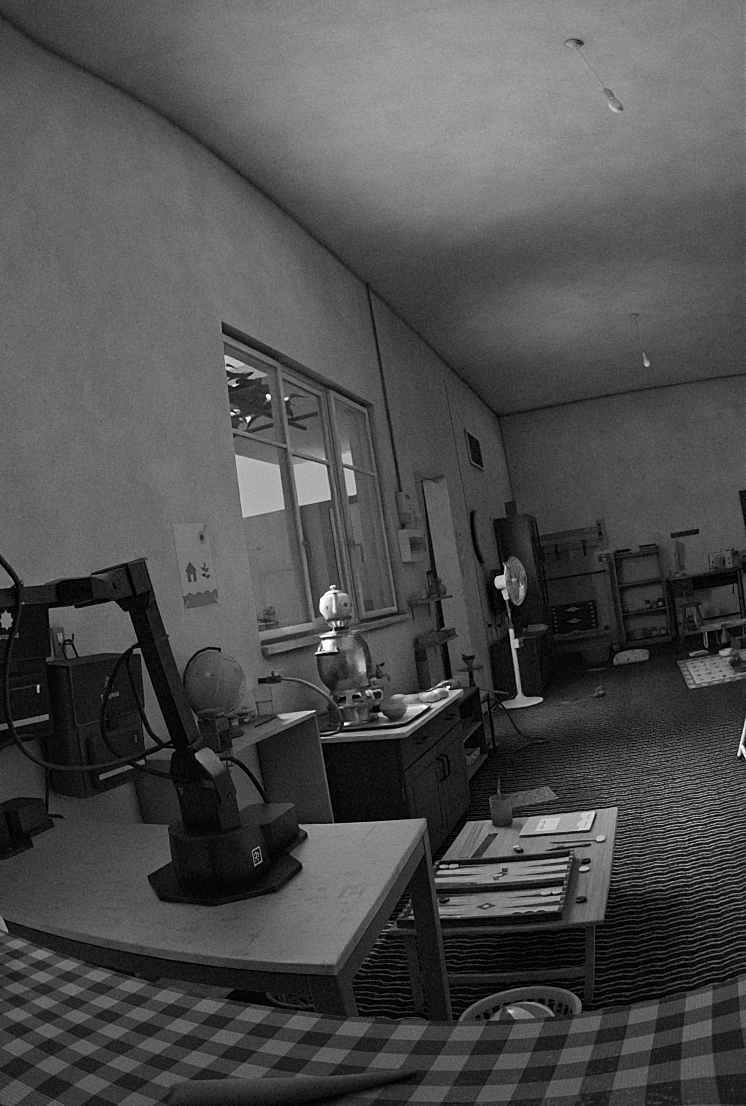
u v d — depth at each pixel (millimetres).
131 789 1856
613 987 1423
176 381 2415
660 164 3194
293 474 3301
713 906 1691
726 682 5040
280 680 2600
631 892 2009
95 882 879
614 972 1507
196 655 2091
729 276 4895
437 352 6462
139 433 2176
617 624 8851
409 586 4531
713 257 4527
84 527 1876
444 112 2766
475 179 3452
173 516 2293
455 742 3186
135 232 2248
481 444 7835
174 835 856
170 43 1889
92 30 1609
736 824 2285
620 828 2644
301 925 713
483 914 1528
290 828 1028
